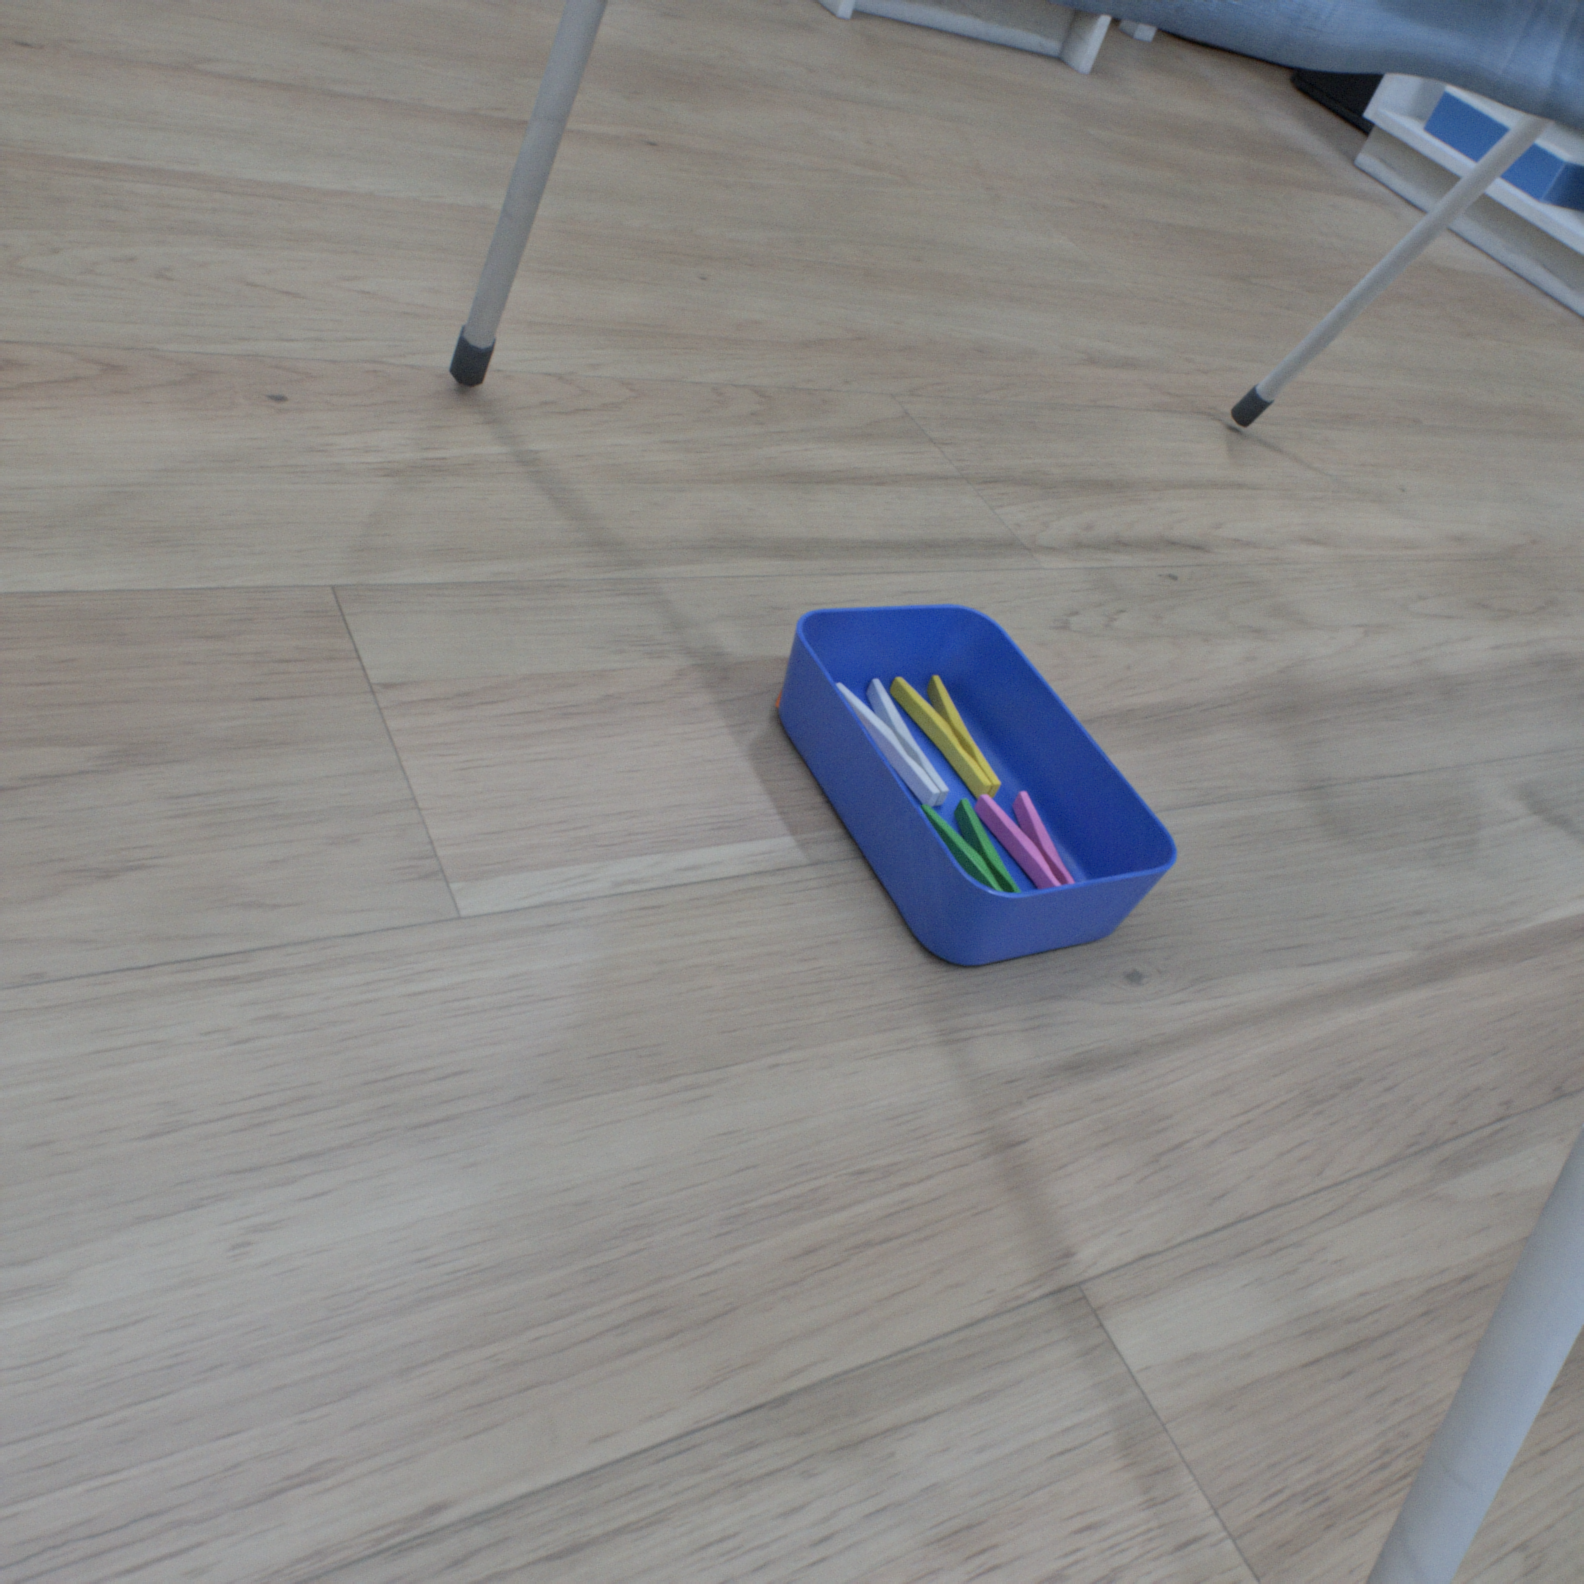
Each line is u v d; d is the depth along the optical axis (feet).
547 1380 1.227
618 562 2.179
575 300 2.804
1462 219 5.911
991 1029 1.703
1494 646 2.984
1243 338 3.978
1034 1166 1.570
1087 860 1.951
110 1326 1.147
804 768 1.955
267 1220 1.252
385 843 1.615
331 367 2.331
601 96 3.755
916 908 1.743
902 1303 1.392
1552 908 2.301
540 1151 1.388
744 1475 1.221
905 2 5.503
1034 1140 1.598
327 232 2.680
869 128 4.327
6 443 1.923
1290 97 7.056
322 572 1.935
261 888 1.514
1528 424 4.241
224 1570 1.049
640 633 2.063
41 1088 1.275
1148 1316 1.472
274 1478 1.104
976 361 3.231
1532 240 5.668
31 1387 1.097
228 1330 1.174
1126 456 3.104
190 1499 1.076
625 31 4.261
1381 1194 1.707
